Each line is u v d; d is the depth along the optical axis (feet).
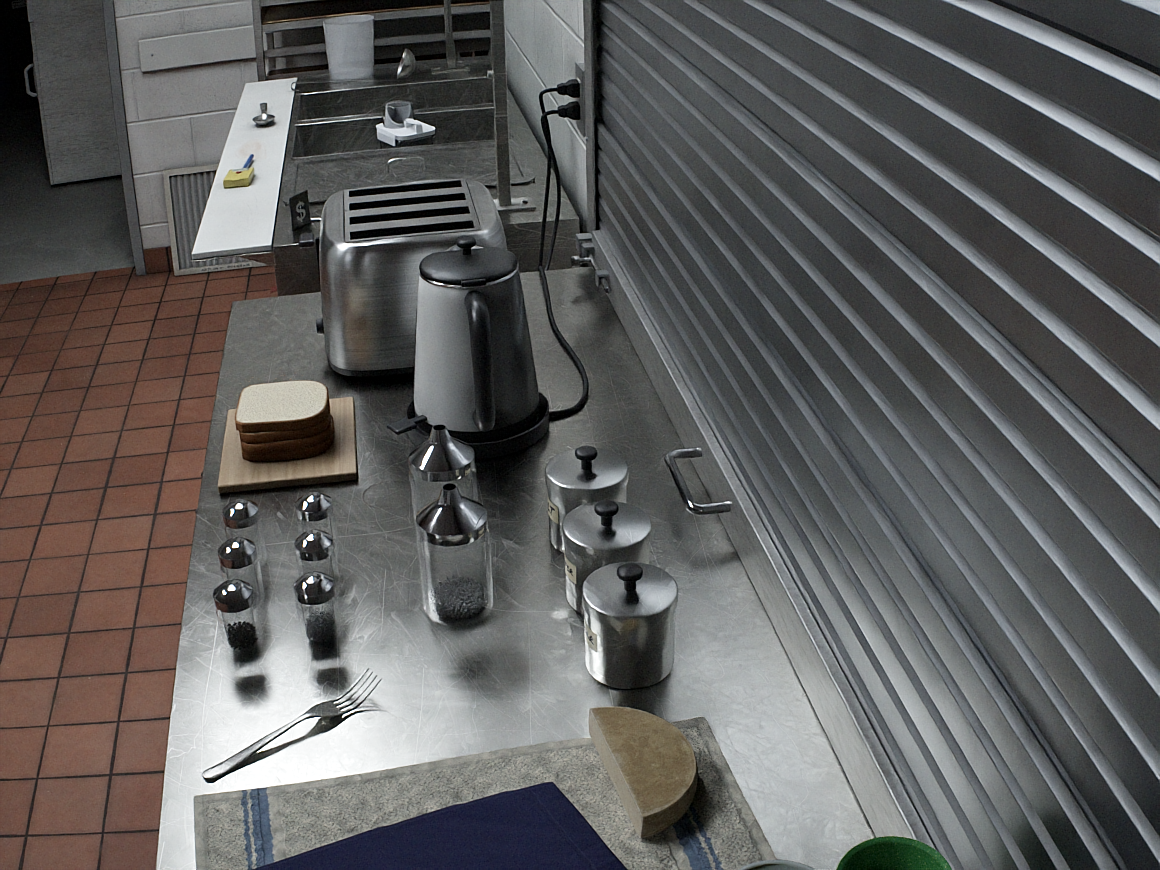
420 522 4.000
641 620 3.691
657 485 4.864
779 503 4.036
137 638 8.830
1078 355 2.215
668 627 3.781
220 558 4.101
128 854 6.956
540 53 9.331
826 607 3.658
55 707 8.120
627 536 4.052
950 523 2.805
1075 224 2.166
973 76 2.483
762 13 3.795
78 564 9.660
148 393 12.302
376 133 10.393
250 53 14.132
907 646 3.053
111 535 10.034
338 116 11.392
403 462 5.056
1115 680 2.110
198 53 14.007
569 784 3.449
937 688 2.879
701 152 4.657
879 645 3.247
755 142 3.959
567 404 5.458
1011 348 2.511
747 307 4.264
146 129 14.379
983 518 2.631
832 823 3.296
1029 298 2.407
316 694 3.820
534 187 8.499
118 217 17.277
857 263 3.265
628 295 5.951
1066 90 2.122
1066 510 2.263
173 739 3.626
